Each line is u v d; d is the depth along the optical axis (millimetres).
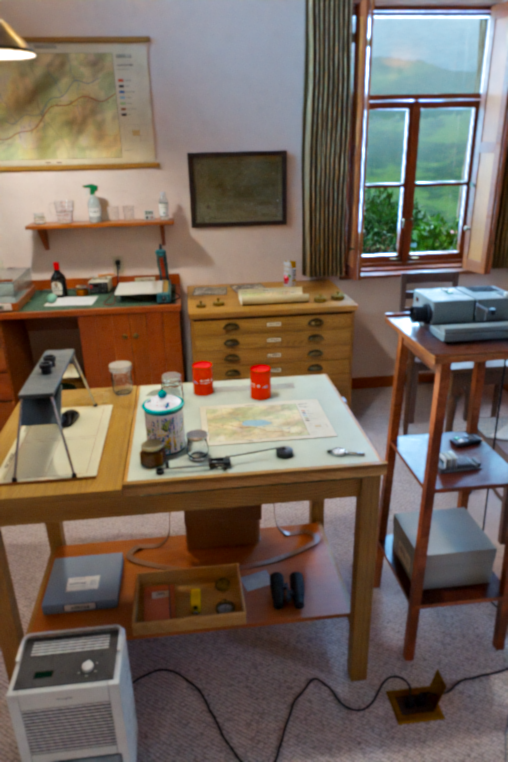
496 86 3888
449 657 2252
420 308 1926
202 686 2155
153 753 1922
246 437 1998
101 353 3725
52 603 2177
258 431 2038
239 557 2466
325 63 3715
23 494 1705
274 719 2026
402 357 2173
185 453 1910
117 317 3651
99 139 3804
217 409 2212
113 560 2394
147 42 3638
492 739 1943
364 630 2070
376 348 4592
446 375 1834
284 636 2364
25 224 3949
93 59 3633
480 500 3217
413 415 4076
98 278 4029
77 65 3635
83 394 2378
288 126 3914
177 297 3844
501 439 2895
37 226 3774
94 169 3872
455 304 1915
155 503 1796
